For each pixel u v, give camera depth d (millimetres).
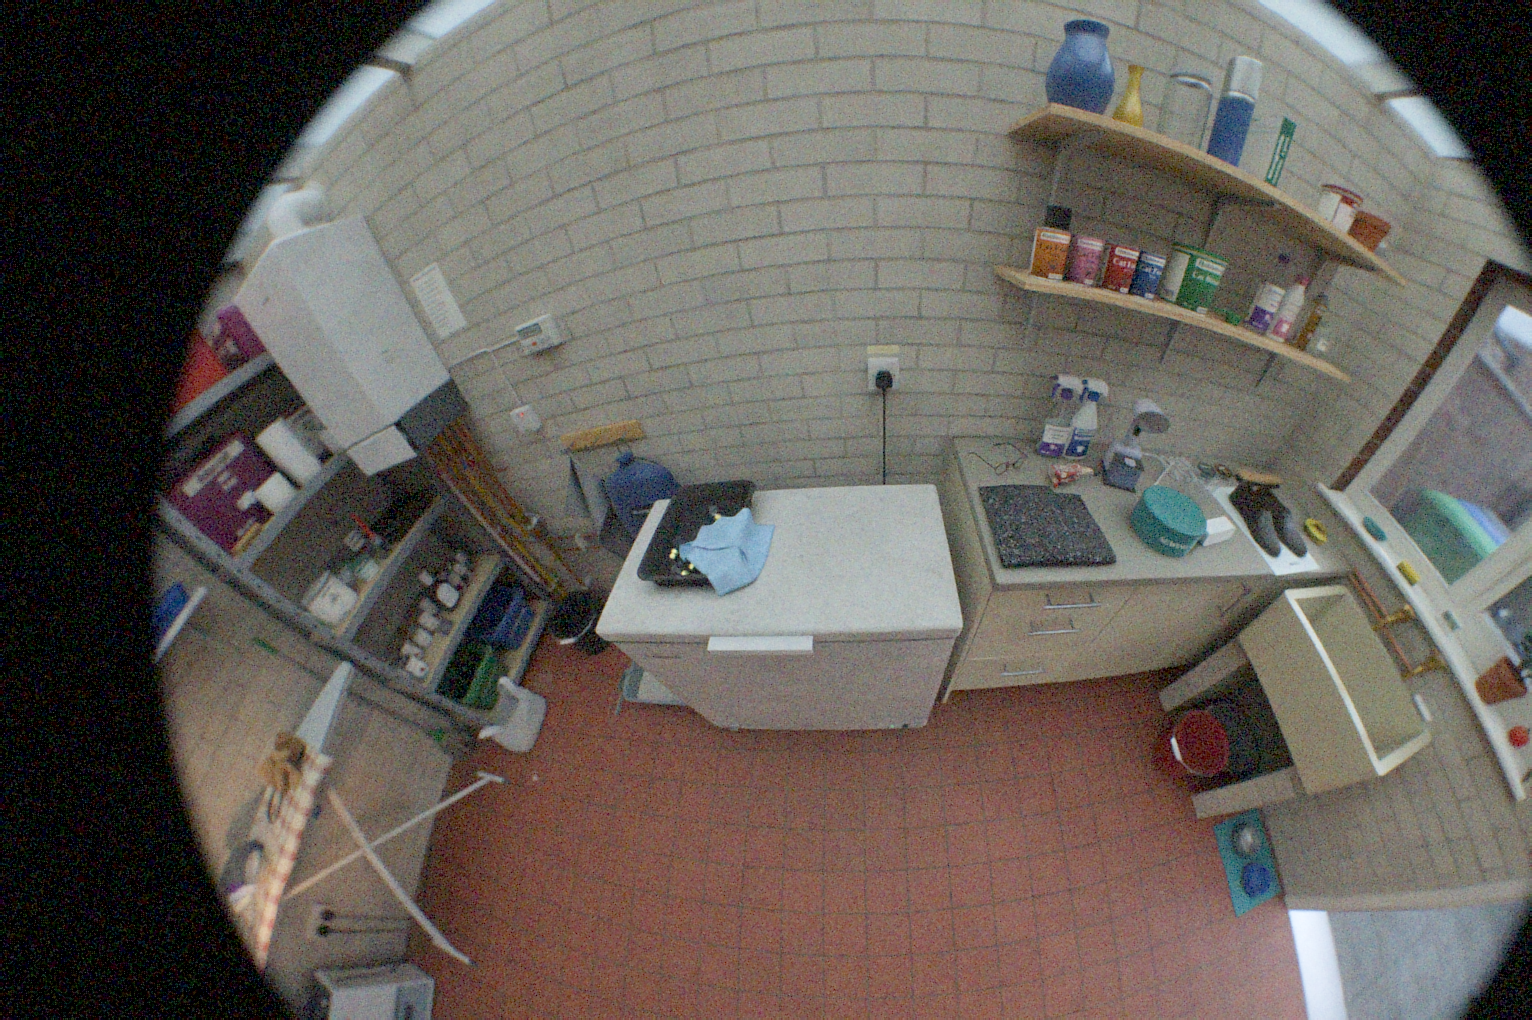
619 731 1419
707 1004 804
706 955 914
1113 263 572
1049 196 582
